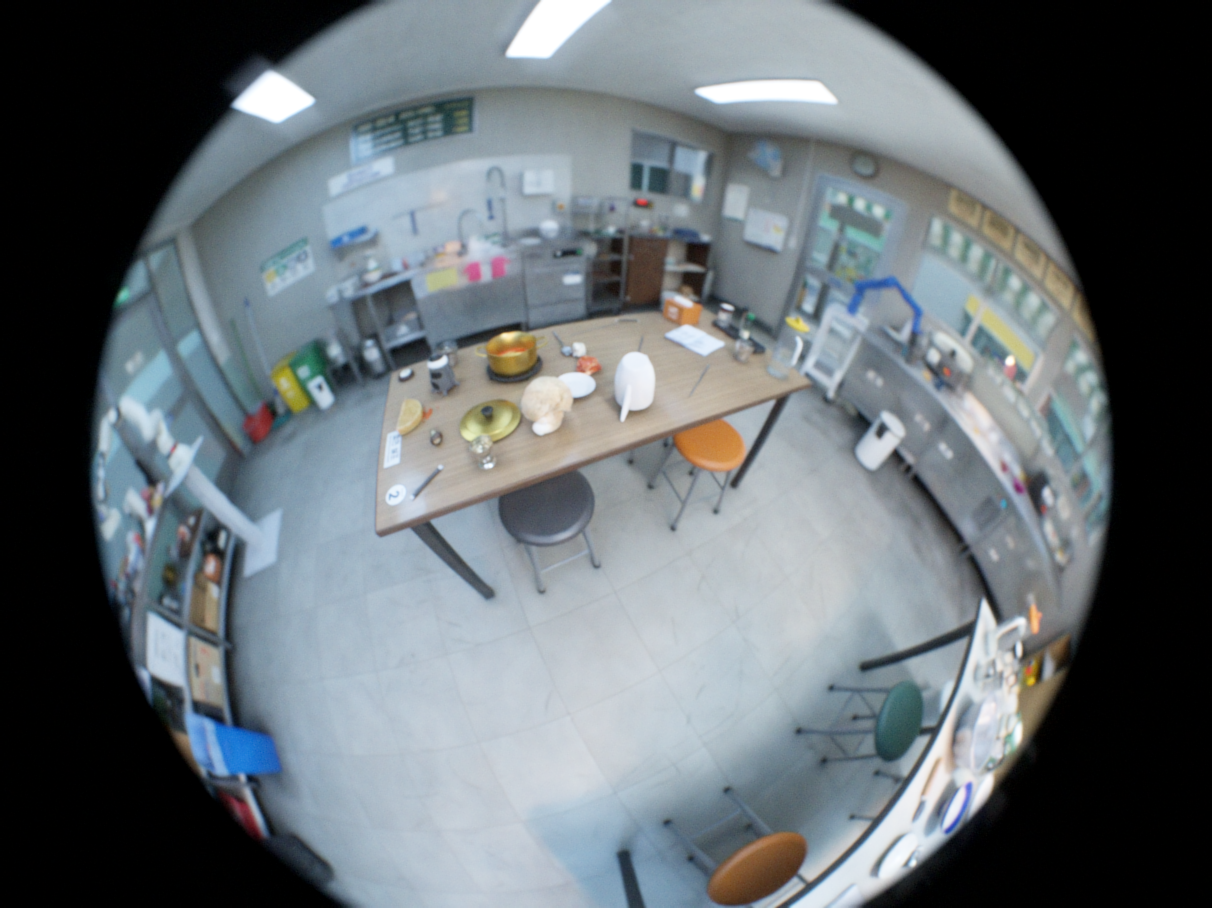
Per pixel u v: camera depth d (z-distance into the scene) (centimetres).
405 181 142.7
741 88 82.5
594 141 183.4
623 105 152.4
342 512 132.5
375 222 156.5
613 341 107.6
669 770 68.3
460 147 142.1
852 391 206.2
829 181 144.7
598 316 306.8
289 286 139.6
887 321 173.0
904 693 41.0
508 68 75.2
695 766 68.5
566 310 272.4
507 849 37.7
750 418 201.3
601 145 189.2
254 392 170.1
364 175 114.4
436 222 190.4
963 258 64.7
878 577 116.2
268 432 175.3
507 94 112.0
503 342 91.6
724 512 148.1
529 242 212.1
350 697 69.8
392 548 123.5
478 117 123.2
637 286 298.8
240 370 141.3
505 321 250.2
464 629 103.6
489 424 71.8
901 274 135.6
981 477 90.8
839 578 119.4
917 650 54.7
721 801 55.1
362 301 204.5
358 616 97.0
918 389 141.6
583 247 228.3
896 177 77.4
